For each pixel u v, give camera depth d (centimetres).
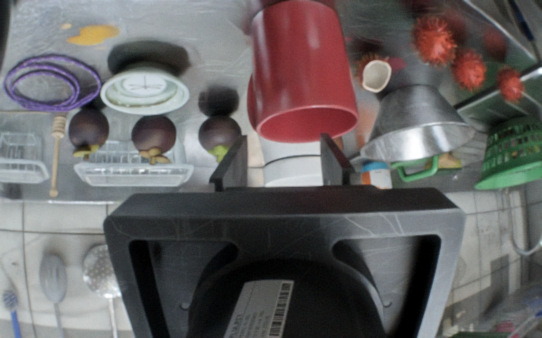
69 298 57.3
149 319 9.8
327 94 22.8
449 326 93.7
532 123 49.2
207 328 6.9
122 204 9.3
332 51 23.9
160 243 10.3
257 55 25.6
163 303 11.0
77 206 62.3
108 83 30.1
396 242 9.9
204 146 45.4
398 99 40.3
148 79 33.3
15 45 22.3
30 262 55.3
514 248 107.6
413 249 9.9
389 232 8.3
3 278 51.1
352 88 24.7
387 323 10.9
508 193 113.0
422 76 37.8
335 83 23.2
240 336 6.0
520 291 118.9
